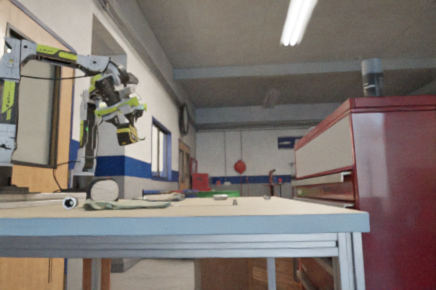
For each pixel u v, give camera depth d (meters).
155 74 5.048
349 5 4.594
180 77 6.834
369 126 0.844
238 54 6.229
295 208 0.655
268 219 0.505
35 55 1.053
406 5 4.608
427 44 5.900
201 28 5.195
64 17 2.516
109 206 0.738
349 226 0.495
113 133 3.838
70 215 0.574
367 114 0.849
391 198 0.811
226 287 2.172
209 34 5.403
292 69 6.659
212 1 4.452
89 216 0.543
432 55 6.402
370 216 0.809
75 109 2.654
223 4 4.531
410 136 0.831
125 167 3.785
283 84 8.069
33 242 0.533
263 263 2.045
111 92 1.116
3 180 0.905
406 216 0.802
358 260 0.496
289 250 0.505
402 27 5.256
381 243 0.797
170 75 6.551
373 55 6.377
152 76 5.144
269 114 10.002
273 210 0.609
